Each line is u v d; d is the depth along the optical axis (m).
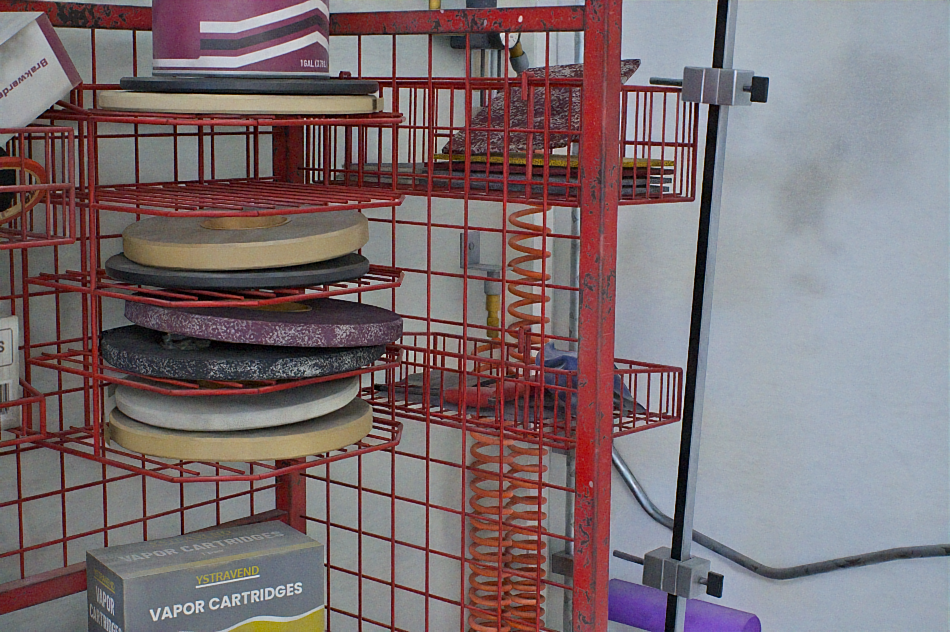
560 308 2.315
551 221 2.286
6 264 1.581
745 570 2.154
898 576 2.004
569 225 2.288
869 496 2.019
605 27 1.405
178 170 1.741
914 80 1.919
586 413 1.465
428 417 1.612
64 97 1.614
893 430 1.987
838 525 2.053
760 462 2.120
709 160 1.573
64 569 1.535
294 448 1.391
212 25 1.360
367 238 1.462
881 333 1.984
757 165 2.074
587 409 1.464
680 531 1.644
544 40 2.229
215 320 1.334
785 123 2.040
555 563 2.307
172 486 1.782
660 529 2.240
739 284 2.112
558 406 1.641
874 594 2.029
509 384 1.652
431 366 1.607
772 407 2.099
